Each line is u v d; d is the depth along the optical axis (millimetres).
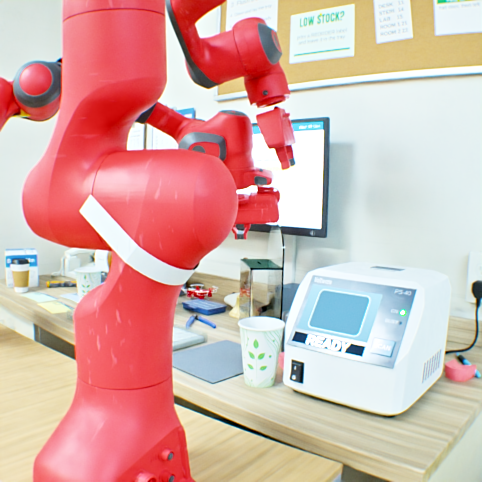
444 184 1078
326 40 1246
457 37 1006
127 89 440
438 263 1100
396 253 1174
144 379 487
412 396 693
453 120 1050
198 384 819
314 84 1279
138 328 477
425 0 1046
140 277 461
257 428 710
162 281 470
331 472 564
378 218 1202
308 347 751
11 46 1603
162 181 441
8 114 956
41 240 1797
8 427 626
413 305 693
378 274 774
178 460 517
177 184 438
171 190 438
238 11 1450
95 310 472
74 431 465
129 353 477
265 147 1310
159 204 439
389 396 668
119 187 452
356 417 694
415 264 1141
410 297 701
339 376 717
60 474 429
